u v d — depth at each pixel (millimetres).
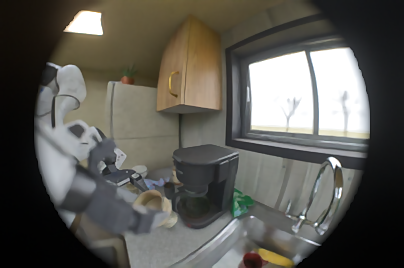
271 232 244
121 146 656
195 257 169
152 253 162
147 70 1160
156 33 563
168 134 932
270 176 393
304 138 364
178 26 521
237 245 285
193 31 429
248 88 595
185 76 435
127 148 689
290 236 183
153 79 1439
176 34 516
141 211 85
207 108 554
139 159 755
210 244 218
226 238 242
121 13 308
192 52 441
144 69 1121
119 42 556
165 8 359
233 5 338
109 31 408
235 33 504
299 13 196
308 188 250
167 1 313
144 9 334
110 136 598
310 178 252
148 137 816
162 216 119
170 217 170
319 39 221
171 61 540
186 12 406
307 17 177
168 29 540
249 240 300
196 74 469
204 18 457
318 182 187
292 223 225
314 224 152
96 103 927
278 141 465
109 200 65
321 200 194
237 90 602
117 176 220
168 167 854
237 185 537
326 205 172
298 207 262
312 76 308
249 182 478
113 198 72
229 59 565
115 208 63
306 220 182
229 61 566
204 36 484
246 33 445
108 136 587
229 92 584
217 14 418
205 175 292
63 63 458
